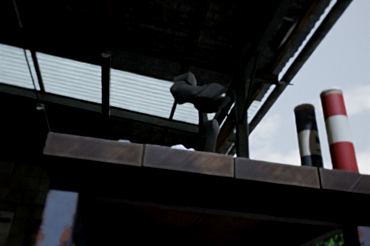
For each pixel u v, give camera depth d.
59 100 4.295
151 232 1.044
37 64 3.836
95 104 4.473
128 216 0.908
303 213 0.678
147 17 3.133
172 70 3.706
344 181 0.686
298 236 0.905
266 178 0.660
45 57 3.784
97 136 5.203
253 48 2.932
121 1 3.004
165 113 4.427
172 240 1.121
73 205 0.598
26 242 4.677
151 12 3.080
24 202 4.956
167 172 0.641
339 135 0.793
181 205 0.642
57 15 3.257
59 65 3.875
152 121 4.394
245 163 0.667
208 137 1.444
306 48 3.066
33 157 5.353
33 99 4.256
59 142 0.618
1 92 4.214
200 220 0.904
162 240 1.129
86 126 4.986
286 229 0.934
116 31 3.324
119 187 0.636
